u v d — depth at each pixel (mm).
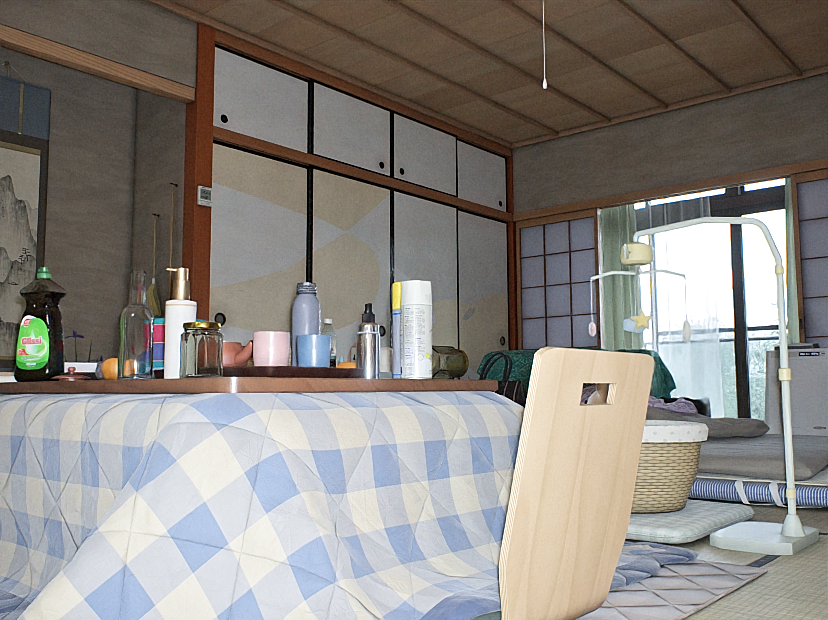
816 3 4110
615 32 4433
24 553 1501
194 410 1189
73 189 4244
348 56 4730
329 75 4910
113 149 4437
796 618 1377
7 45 3483
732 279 6172
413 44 4572
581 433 1199
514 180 6417
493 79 5095
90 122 4345
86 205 4294
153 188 4370
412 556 1314
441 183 5724
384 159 5269
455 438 1520
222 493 1132
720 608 1443
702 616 1393
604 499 1289
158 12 4027
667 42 4504
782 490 2639
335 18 4247
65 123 4236
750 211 6122
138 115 4536
